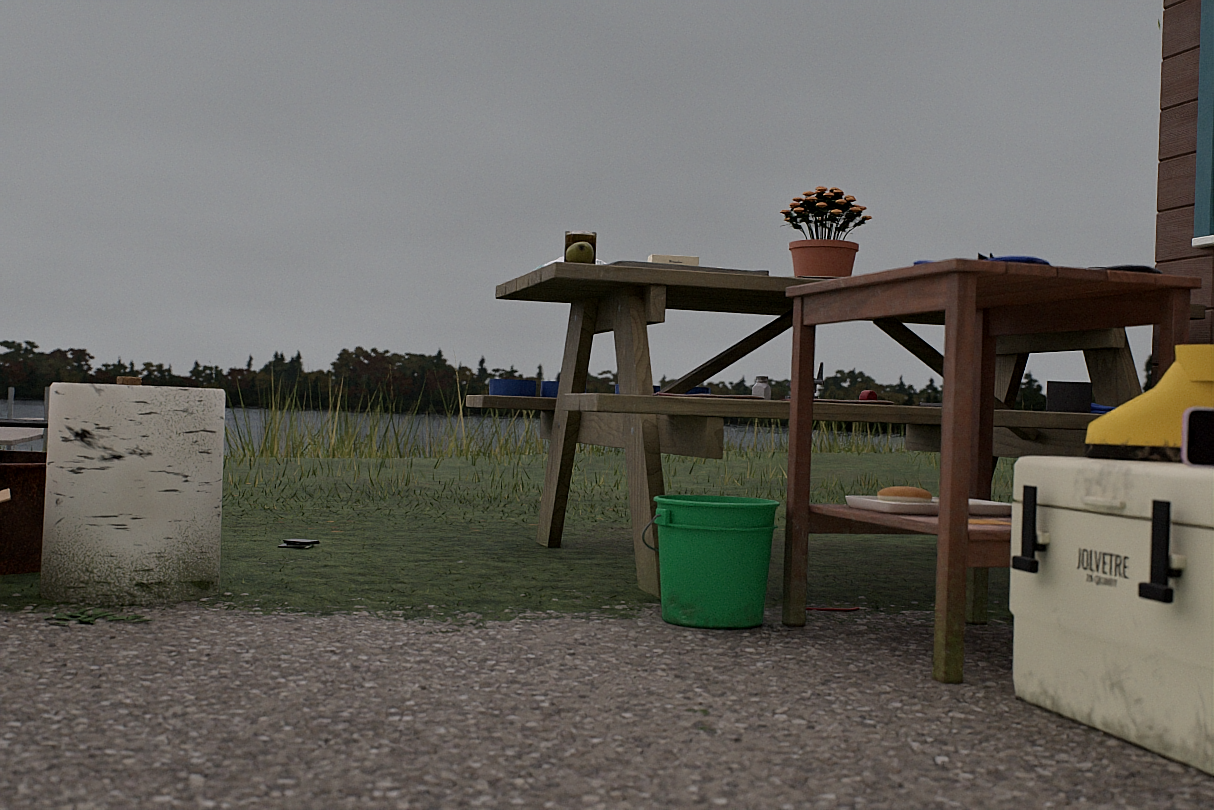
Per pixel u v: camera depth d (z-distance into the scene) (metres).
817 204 3.978
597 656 2.288
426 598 2.904
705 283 3.356
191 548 2.753
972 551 2.182
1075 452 3.817
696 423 2.978
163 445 2.699
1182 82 4.008
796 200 4.081
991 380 2.832
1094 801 1.507
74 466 2.673
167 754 1.560
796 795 1.486
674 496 2.807
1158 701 1.720
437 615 2.673
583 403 2.950
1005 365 4.244
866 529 2.760
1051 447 3.927
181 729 1.680
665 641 2.466
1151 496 1.741
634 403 2.866
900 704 1.989
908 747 1.726
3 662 2.053
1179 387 1.944
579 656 2.282
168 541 2.708
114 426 2.666
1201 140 3.896
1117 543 1.805
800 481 2.703
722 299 3.685
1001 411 3.096
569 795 1.454
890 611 2.968
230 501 5.125
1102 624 1.832
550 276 3.294
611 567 3.616
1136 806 1.493
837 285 2.531
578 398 2.993
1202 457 1.721
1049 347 3.956
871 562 3.994
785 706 1.945
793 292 2.708
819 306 2.638
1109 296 2.466
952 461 2.165
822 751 1.688
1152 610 1.730
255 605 2.708
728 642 2.480
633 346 3.319
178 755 1.557
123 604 2.656
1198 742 1.645
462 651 2.288
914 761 1.655
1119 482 1.807
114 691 1.881
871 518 2.476
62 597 2.674
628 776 1.532
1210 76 3.871
